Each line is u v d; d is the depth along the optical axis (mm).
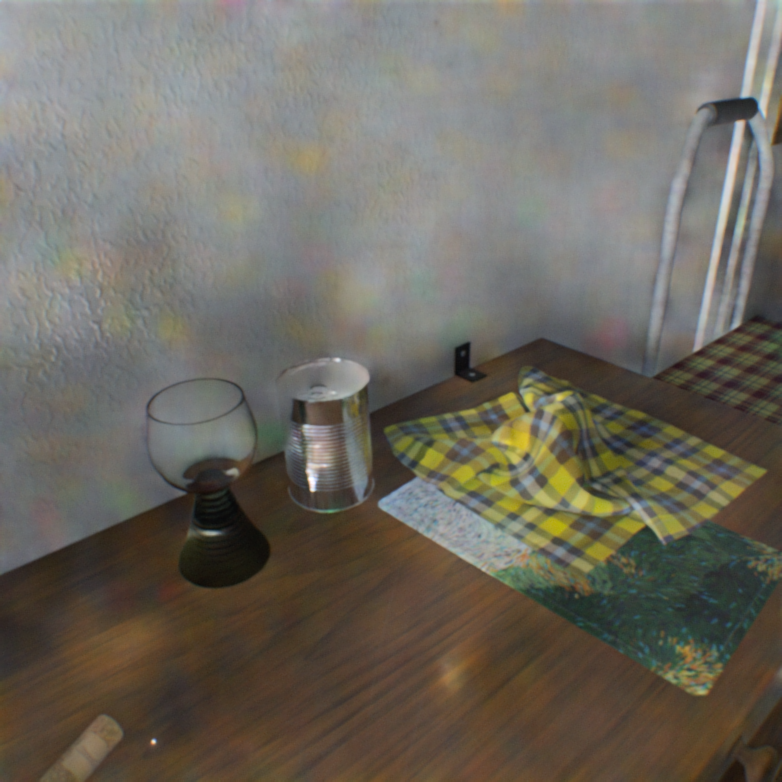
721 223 1137
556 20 724
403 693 413
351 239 647
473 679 420
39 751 382
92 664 437
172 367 571
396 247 688
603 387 755
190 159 518
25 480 520
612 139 865
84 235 487
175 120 500
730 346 956
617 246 961
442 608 474
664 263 826
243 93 527
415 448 632
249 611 476
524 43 705
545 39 723
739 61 1010
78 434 536
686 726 386
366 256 667
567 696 407
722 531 534
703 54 937
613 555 514
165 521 567
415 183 675
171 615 474
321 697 412
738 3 952
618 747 376
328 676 425
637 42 830
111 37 452
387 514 568
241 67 519
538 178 796
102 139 472
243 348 610
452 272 755
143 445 578
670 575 493
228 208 553
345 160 611
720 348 951
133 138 485
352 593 489
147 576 509
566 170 825
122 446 565
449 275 754
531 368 760
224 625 465
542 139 776
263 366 632
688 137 789
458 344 805
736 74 1017
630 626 452
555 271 883
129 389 552
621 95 845
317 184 601
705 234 1130
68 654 444
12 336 478
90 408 535
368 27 578
